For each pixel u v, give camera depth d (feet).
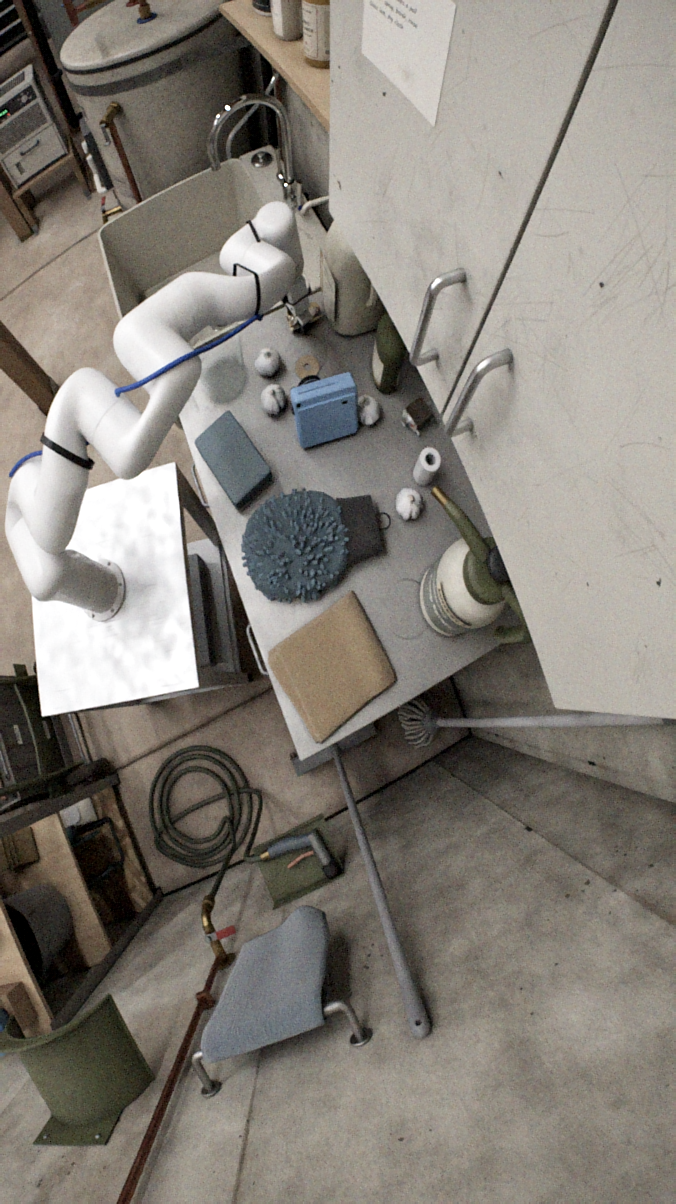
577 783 2.987
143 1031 2.621
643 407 0.680
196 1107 1.735
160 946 4.119
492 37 0.508
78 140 7.175
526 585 1.440
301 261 2.565
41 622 3.499
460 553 2.406
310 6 1.504
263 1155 1.329
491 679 4.508
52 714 3.432
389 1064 1.602
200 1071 1.839
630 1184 0.553
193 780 5.935
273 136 3.644
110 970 3.919
